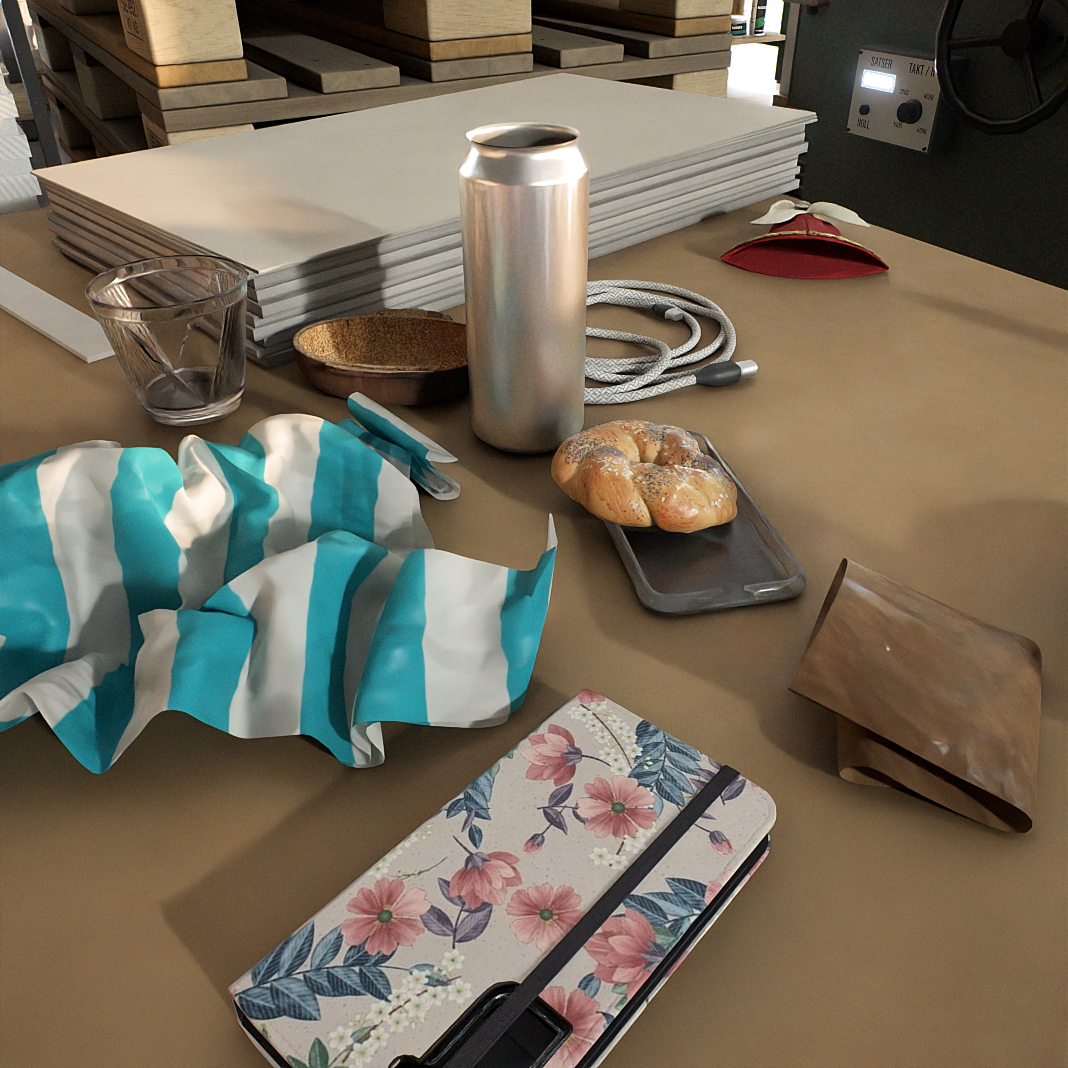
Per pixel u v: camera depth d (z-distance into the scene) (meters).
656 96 1.051
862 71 1.752
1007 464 0.542
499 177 0.465
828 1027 0.280
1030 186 1.592
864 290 0.766
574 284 0.503
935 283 0.777
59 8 1.540
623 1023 0.278
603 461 0.468
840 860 0.327
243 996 0.270
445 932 0.286
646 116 0.967
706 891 0.296
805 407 0.601
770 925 0.307
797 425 0.582
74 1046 0.278
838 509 0.505
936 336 0.690
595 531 0.491
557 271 0.491
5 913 0.313
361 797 0.351
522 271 0.487
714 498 0.467
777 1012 0.284
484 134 0.497
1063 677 0.399
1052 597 0.443
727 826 0.316
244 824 0.341
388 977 0.274
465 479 0.534
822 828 0.338
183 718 0.385
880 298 0.752
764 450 0.557
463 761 0.365
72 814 0.346
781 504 0.510
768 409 0.599
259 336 0.642
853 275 0.790
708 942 0.302
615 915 0.290
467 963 0.278
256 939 0.305
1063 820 0.340
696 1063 0.272
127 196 0.743
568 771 0.336
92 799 0.351
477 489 0.525
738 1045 0.276
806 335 0.694
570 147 0.472
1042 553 0.471
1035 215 1.599
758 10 4.288
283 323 0.651
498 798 0.327
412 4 1.198
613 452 0.476
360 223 0.682
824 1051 0.274
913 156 1.768
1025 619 0.430
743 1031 0.279
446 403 0.610
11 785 0.357
